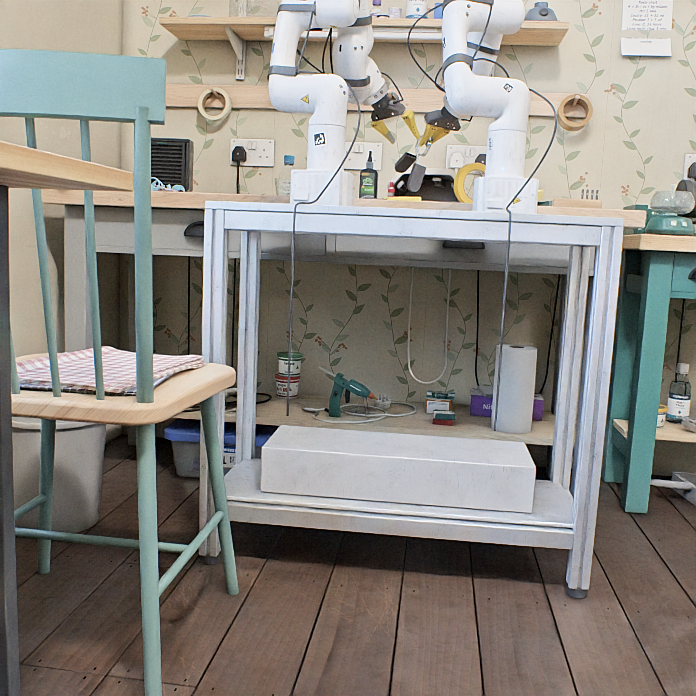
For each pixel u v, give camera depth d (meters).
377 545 1.733
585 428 1.456
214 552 1.578
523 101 1.516
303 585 1.511
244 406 1.839
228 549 1.432
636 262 2.195
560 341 2.251
